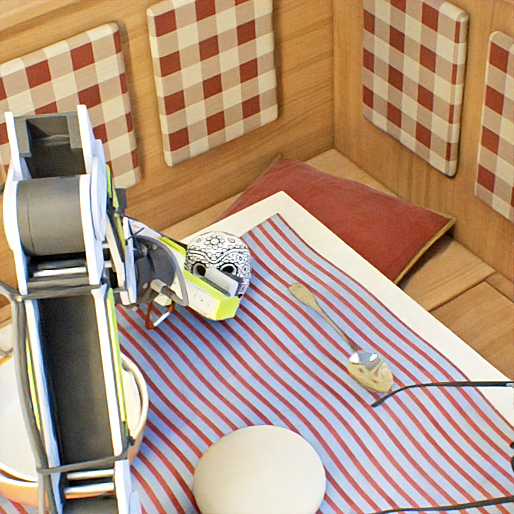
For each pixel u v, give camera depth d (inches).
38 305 34.77
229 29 69.51
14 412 46.43
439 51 65.92
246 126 74.77
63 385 35.88
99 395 36.02
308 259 54.17
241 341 50.45
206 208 77.95
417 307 51.47
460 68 65.45
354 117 78.27
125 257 42.35
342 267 53.71
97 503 35.86
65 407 36.07
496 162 65.82
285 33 73.63
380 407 47.22
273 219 56.49
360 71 75.27
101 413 36.18
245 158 77.60
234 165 77.33
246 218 56.75
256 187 74.45
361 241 69.26
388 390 47.52
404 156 75.13
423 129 70.51
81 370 35.78
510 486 43.93
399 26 68.13
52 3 61.57
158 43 66.94
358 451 45.60
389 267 69.04
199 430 46.84
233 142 76.11
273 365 49.29
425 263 72.64
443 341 49.83
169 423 47.20
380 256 69.13
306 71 76.60
